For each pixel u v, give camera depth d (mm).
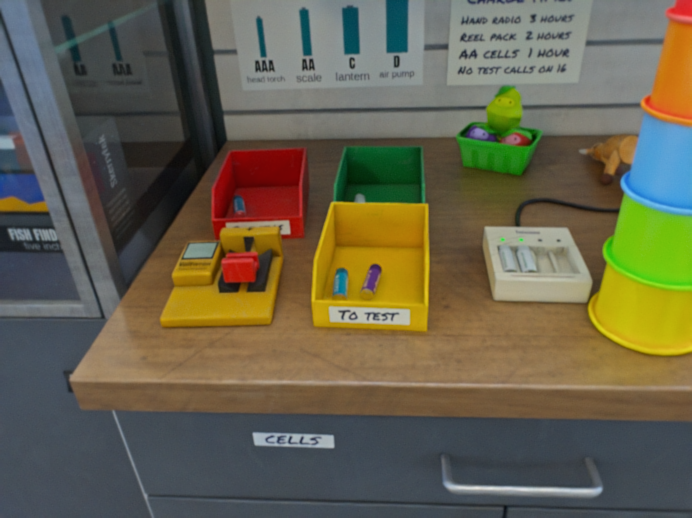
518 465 565
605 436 535
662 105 424
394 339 534
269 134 990
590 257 641
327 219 614
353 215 651
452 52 896
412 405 496
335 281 591
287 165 807
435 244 677
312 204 778
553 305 569
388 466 577
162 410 519
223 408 512
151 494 627
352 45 900
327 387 491
